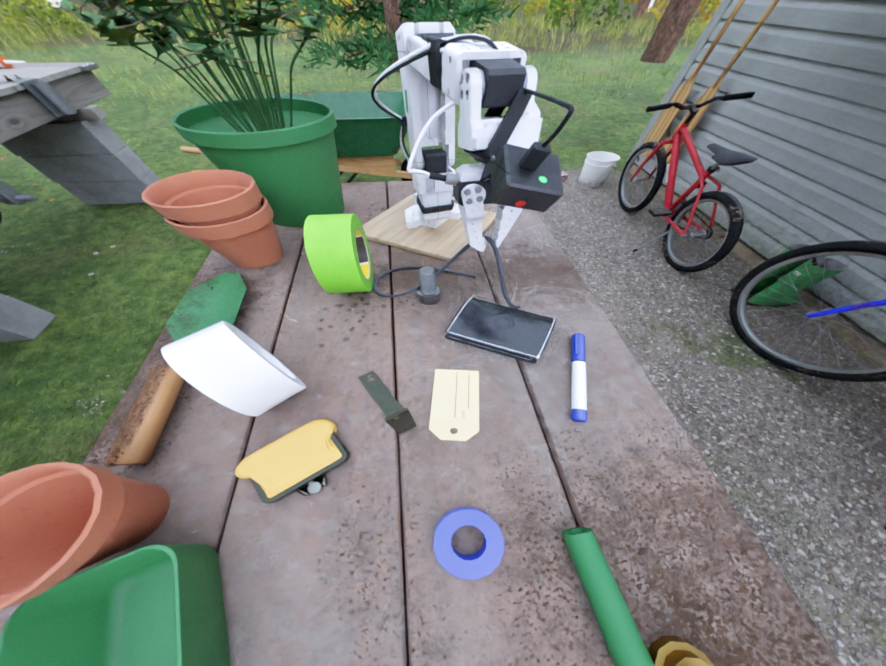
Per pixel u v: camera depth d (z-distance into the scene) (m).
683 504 0.241
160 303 1.482
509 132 0.221
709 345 1.349
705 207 1.928
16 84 1.333
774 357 1.247
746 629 0.195
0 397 1.146
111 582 0.197
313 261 0.306
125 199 2.084
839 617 0.774
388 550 0.220
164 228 1.918
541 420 0.289
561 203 2.191
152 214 2.027
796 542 0.877
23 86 1.356
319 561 0.215
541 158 0.176
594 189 2.344
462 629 0.194
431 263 0.442
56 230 1.889
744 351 1.329
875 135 1.204
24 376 1.207
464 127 0.224
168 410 0.272
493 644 0.190
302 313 0.373
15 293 1.516
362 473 0.254
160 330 1.370
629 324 1.426
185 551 0.187
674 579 0.210
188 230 0.338
